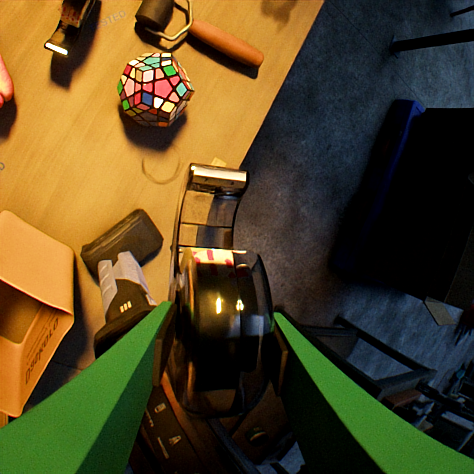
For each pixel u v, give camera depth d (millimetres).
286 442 1076
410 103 1759
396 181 1614
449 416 590
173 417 94
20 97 275
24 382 159
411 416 629
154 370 57
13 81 271
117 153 330
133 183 338
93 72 321
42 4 290
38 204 276
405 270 1260
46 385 230
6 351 201
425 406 679
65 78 303
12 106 269
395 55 1904
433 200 1375
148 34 358
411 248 1309
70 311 182
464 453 1641
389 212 1530
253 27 438
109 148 326
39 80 287
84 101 314
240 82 423
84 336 278
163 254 349
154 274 339
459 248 1337
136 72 292
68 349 263
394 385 784
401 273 1265
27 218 267
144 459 66
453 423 543
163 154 360
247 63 409
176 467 64
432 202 1373
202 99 392
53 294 188
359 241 1476
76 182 302
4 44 266
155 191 351
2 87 234
